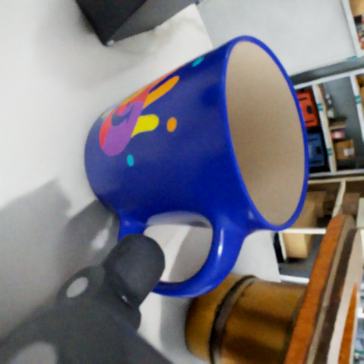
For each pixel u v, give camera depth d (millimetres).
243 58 104
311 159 2204
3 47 102
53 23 122
